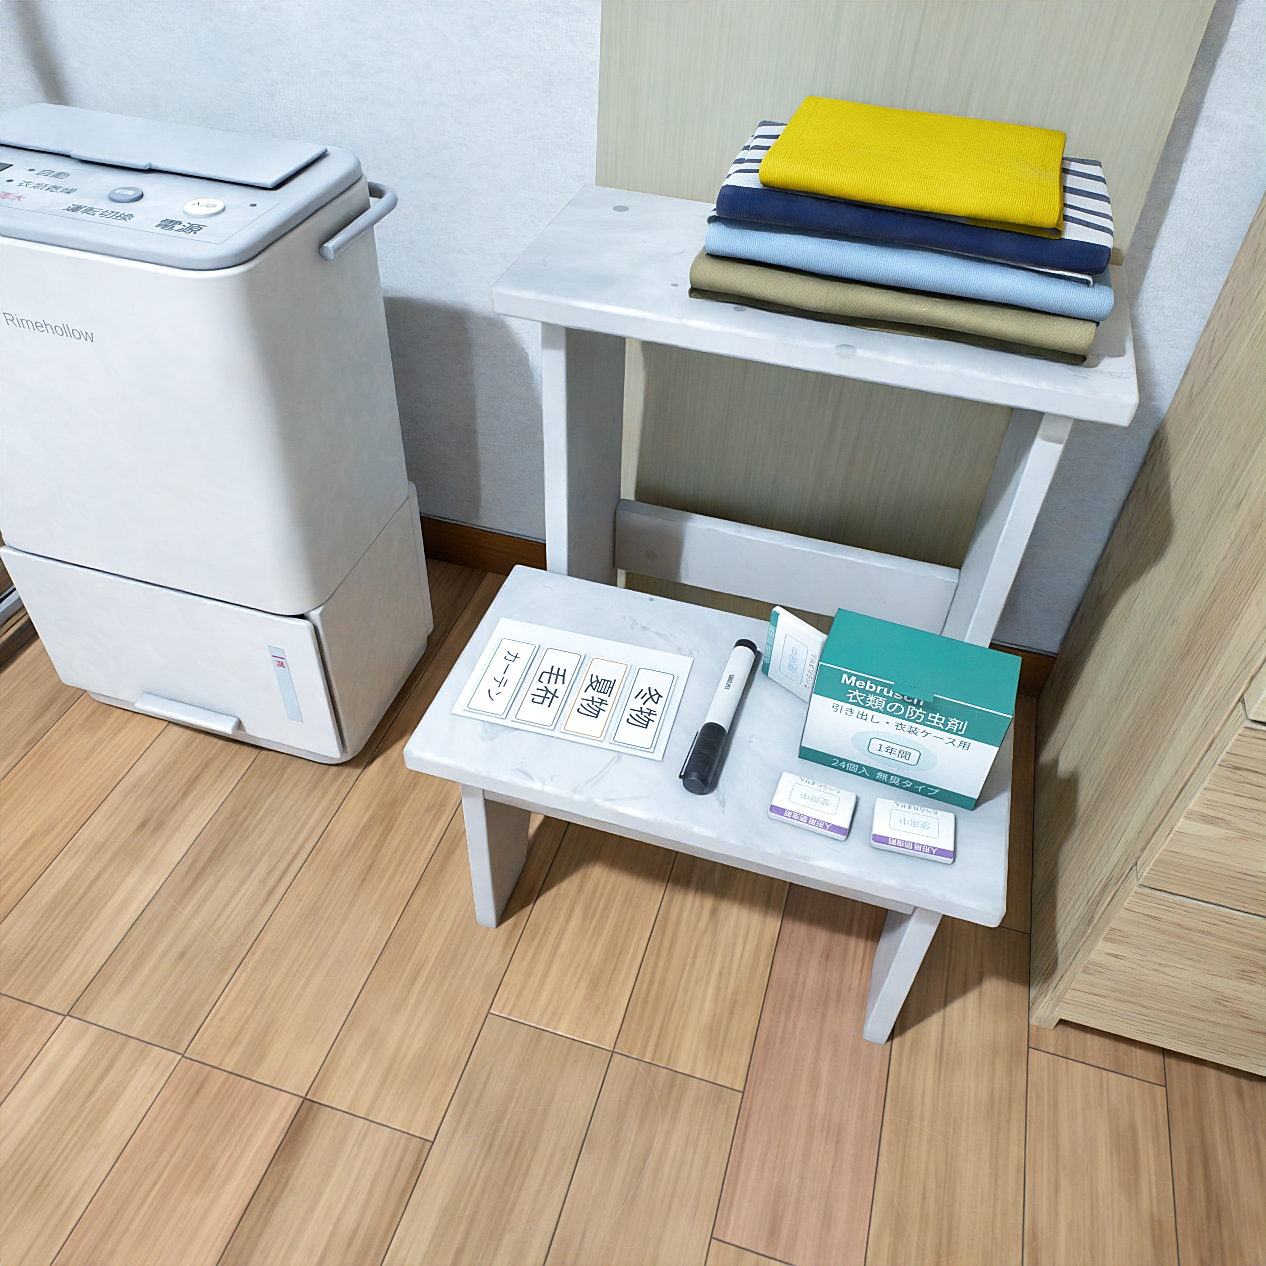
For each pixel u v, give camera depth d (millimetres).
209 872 923
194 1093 784
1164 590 758
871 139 627
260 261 679
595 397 815
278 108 935
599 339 789
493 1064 809
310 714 939
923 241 605
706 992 858
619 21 775
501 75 859
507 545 1193
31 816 959
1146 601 796
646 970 870
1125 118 720
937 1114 793
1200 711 631
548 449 776
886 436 911
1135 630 808
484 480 1150
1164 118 714
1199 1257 729
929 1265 719
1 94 1008
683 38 769
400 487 957
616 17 774
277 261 696
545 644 790
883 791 702
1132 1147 781
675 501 1014
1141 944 711
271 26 888
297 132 944
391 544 966
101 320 703
